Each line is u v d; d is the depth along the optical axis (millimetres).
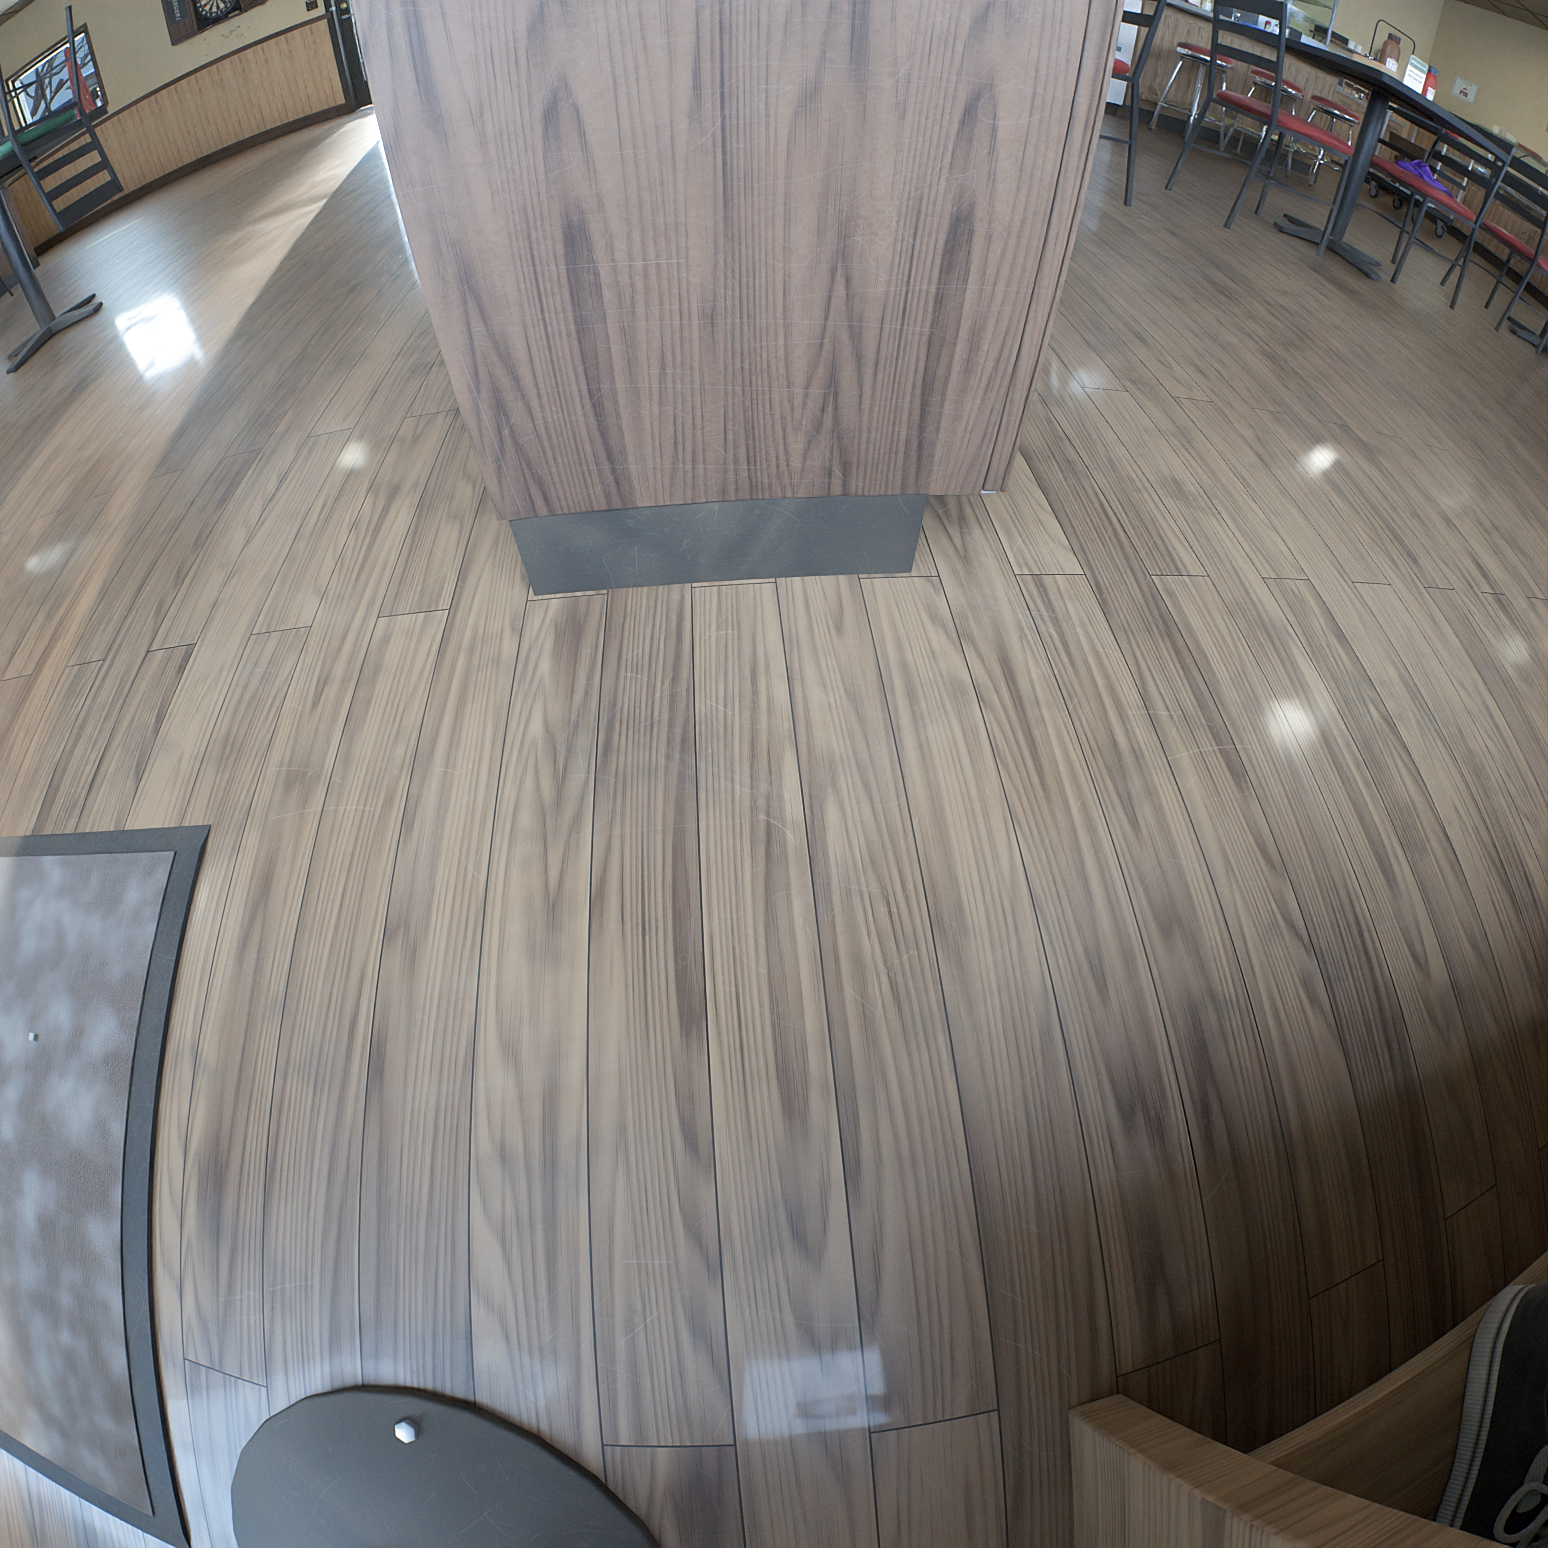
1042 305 449
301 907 498
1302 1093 409
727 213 387
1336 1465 167
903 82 314
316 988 463
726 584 680
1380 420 972
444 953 483
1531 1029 400
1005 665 626
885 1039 452
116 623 684
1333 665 633
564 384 485
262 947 478
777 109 329
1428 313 1543
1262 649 642
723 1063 445
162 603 697
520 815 545
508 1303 354
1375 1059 414
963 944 488
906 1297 360
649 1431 312
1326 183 3195
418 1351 330
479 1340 339
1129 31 2581
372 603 678
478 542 723
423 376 949
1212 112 2945
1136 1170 394
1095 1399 310
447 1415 298
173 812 542
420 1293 352
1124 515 751
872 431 544
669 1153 412
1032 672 621
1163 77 2811
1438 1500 124
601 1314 354
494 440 518
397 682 620
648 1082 437
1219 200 1893
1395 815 532
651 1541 261
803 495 597
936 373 499
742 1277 369
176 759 574
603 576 662
